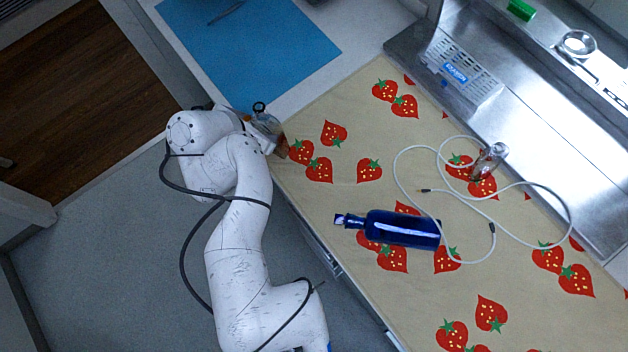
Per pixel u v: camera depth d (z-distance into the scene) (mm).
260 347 517
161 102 2215
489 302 880
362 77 1101
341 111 1072
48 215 1977
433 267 916
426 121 1040
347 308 1761
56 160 2155
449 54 1036
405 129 1038
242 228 590
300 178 1020
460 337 862
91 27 2450
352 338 1718
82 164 2131
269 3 1217
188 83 1894
